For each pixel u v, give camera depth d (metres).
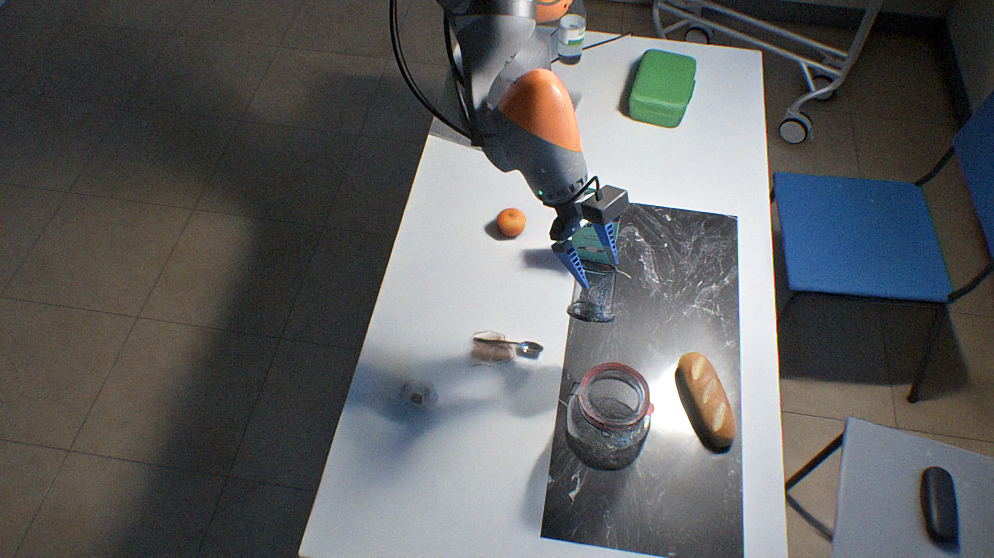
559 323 1.647
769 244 1.784
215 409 2.332
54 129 3.013
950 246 2.757
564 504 1.417
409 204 1.834
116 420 2.305
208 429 2.294
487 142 1.324
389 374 1.568
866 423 1.827
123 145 2.969
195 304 2.551
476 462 1.462
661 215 1.828
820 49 2.970
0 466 2.214
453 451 1.474
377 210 2.803
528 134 1.297
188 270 2.631
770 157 2.998
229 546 2.097
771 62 3.333
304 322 2.518
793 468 2.258
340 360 2.439
